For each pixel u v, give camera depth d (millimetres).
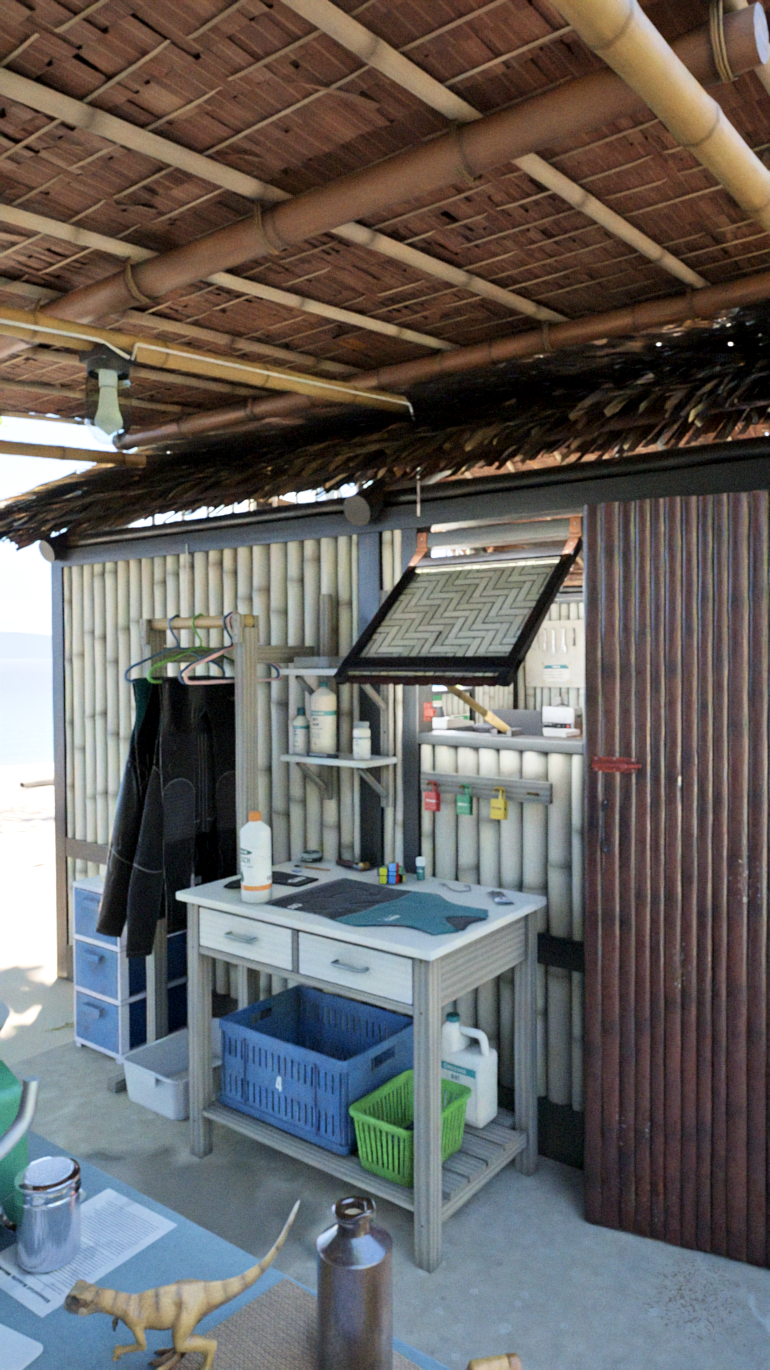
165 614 3710
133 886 2862
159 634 3207
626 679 2277
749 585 2153
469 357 2618
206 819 3076
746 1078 2181
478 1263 2205
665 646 2239
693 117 1113
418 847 2931
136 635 3810
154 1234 1024
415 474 2518
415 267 2046
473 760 2813
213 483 2978
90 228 1744
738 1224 2190
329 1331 798
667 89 1044
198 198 1629
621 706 2286
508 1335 1971
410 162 1400
